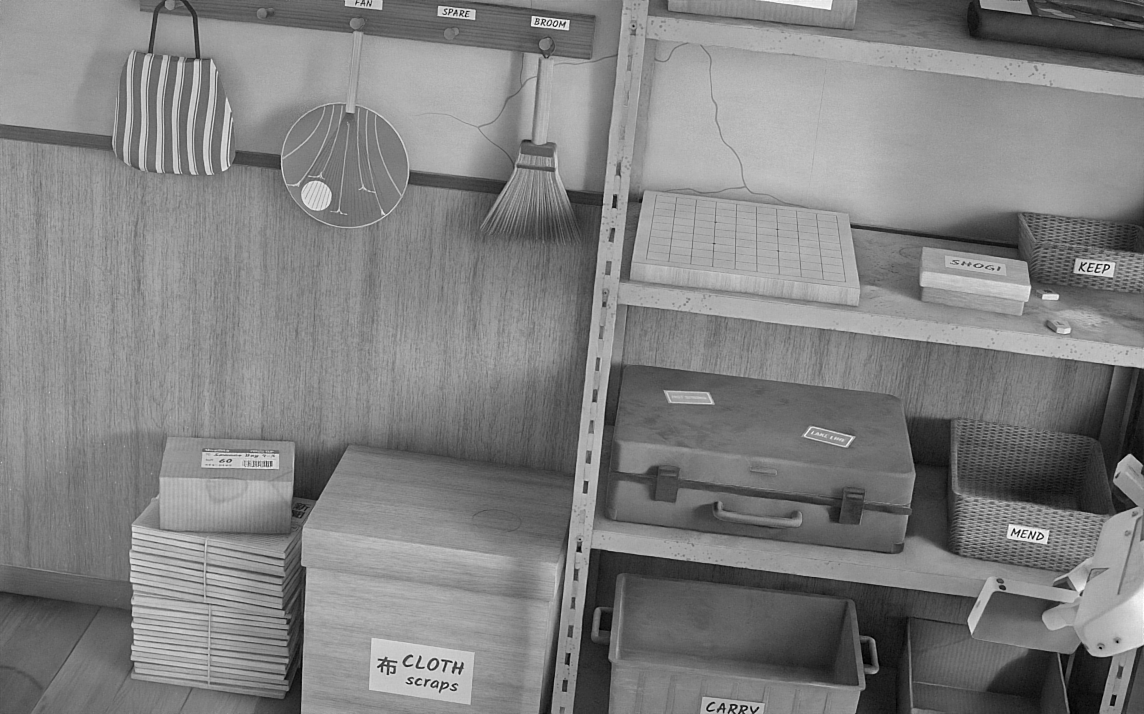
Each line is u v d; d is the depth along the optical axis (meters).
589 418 2.825
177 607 3.241
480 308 3.217
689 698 3.053
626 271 2.790
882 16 2.743
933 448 3.231
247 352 3.291
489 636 3.075
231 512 3.184
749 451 2.885
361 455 3.296
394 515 3.101
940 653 3.309
